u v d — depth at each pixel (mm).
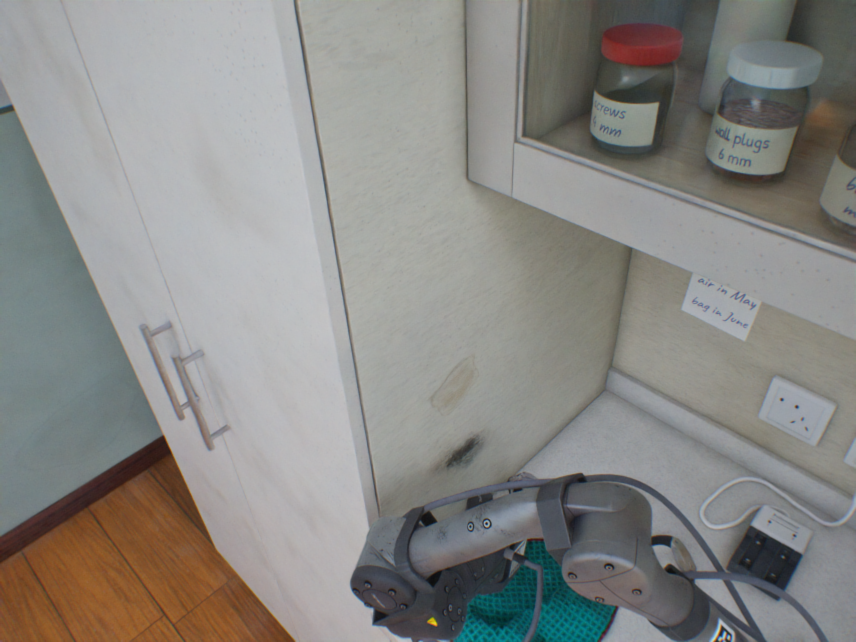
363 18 488
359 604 1026
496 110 583
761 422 1005
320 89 487
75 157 941
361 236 584
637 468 1065
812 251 445
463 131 622
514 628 837
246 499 1248
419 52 541
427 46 544
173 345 1067
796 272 460
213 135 590
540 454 1095
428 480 869
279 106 488
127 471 2144
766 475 1032
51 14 731
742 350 966
